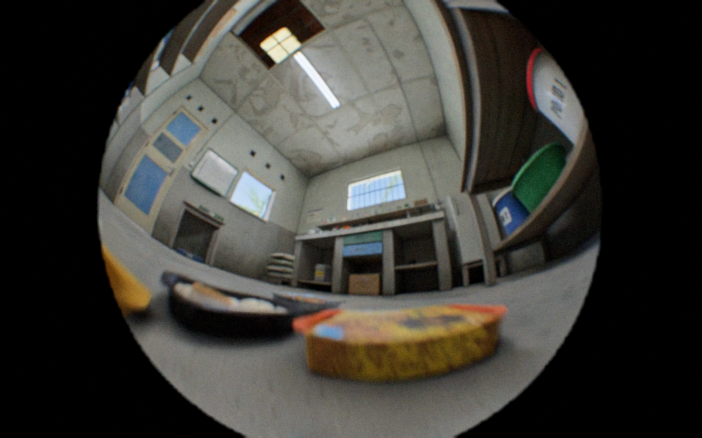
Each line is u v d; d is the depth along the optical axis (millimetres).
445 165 2369
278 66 1601
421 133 2723
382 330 103
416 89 1940
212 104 1699
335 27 1113
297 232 3401
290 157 3497
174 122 1052
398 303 670
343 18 975
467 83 366
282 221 3098
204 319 72
